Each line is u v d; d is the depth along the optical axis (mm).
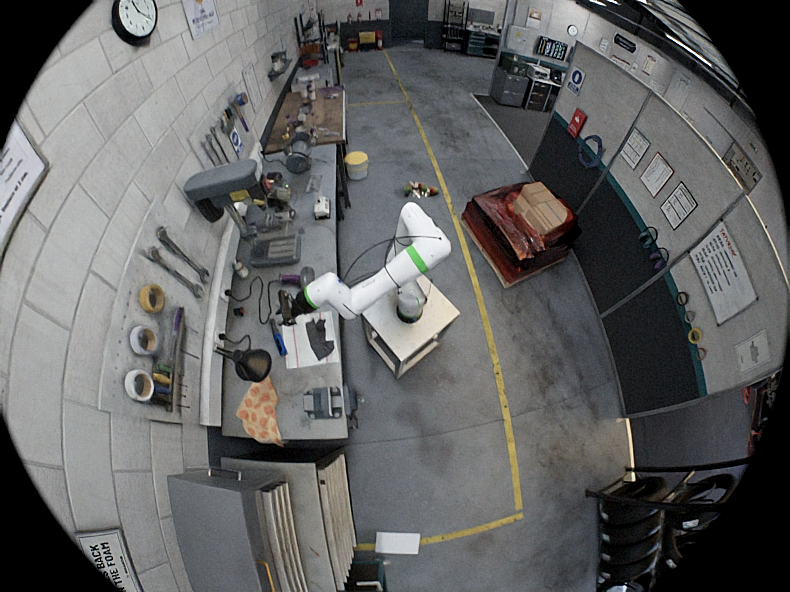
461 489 1655
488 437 1846
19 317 206
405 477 1723
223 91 1302
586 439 1738
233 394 1187
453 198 3007
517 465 1711
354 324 2316
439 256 1035
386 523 1536
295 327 1363
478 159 3385
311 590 645
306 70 3016
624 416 1758
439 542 1436
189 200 1092
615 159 1715
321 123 2297
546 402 1944
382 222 2835
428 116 3944
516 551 1314
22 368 187
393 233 2765
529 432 1836
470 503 1591
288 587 503
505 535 1412
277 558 569
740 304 641
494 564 1275
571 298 2398
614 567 716
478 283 2489
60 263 370
